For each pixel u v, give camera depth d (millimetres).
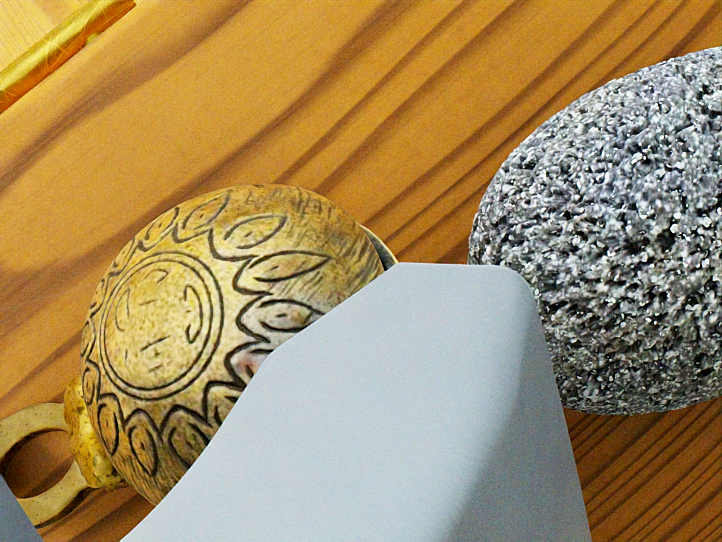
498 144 212
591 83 211
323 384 95
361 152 216
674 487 192
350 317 109
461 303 104
